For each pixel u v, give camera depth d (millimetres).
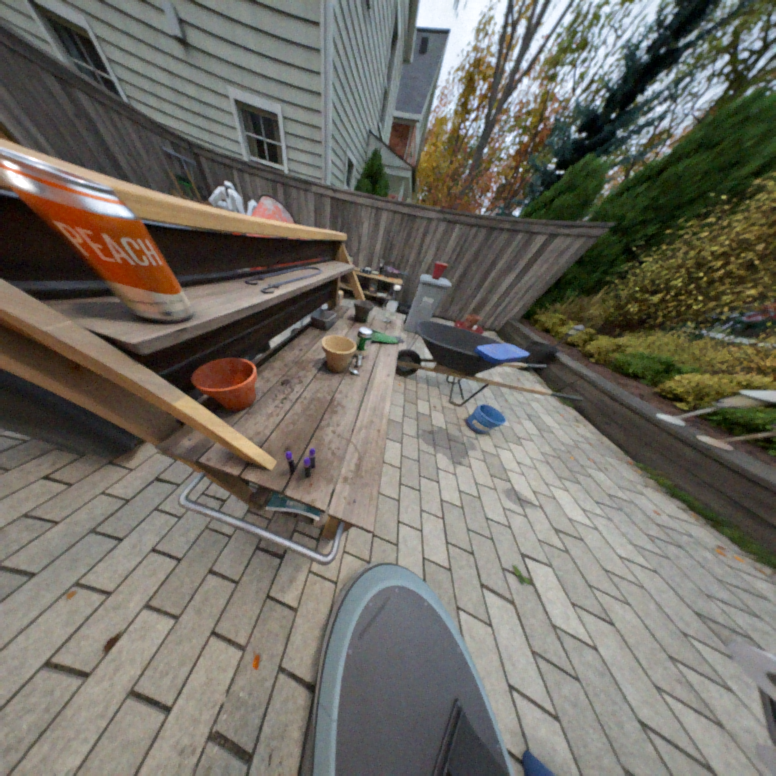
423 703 582
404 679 597
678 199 3289
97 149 2980
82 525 914
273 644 744
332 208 3663
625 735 808
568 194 3497
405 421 1703
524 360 2874
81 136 2878
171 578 821
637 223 3516
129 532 908
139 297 223
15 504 955
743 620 1141
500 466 1512
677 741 837
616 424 2008
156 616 761
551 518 1281
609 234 3527
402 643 636
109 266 201
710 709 911
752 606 1196
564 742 761
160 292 229
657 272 3170
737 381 2145
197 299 328
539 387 2633
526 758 712
